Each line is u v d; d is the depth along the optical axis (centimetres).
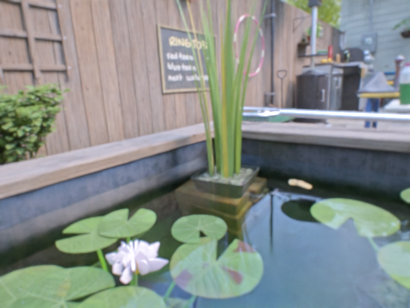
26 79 144.0
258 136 86.7
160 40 209.9
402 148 61.3
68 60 157.1
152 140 80.3
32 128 103.5
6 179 49.5
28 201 53.3
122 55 187.3
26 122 102.6
